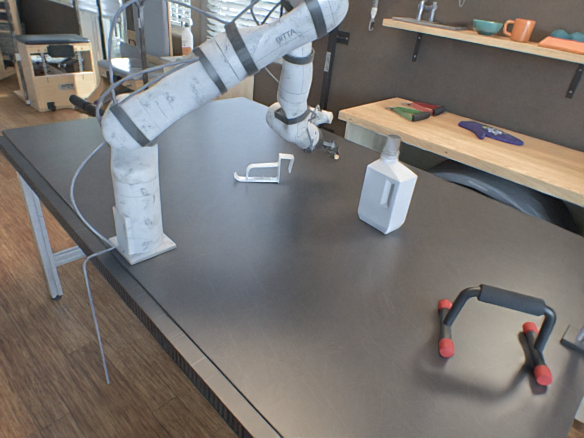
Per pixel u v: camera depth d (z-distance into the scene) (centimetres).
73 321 171.7
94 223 98.9
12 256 203.0
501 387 69.5
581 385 71.6
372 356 72.5
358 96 225.7
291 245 99.8
